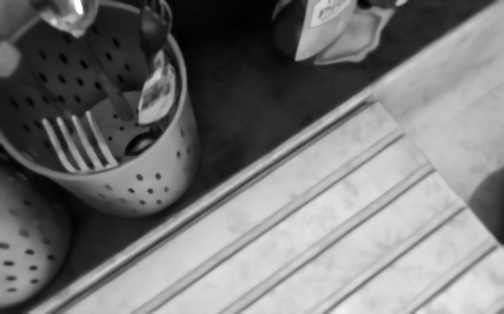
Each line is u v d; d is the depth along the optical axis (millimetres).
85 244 395
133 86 417
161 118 265
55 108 338
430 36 458
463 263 423
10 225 289
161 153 293
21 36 296
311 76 443
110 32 335
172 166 328
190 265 414
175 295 408
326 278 413
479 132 582
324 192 436
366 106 465
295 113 432
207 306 404
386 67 447
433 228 432
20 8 319
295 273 414
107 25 326
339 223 427
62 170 385
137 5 353
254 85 440
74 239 396
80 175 268
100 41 344
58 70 349
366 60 449
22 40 300
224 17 441
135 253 412
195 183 411
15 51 291
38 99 344
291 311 404
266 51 450
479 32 500
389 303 407
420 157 447
